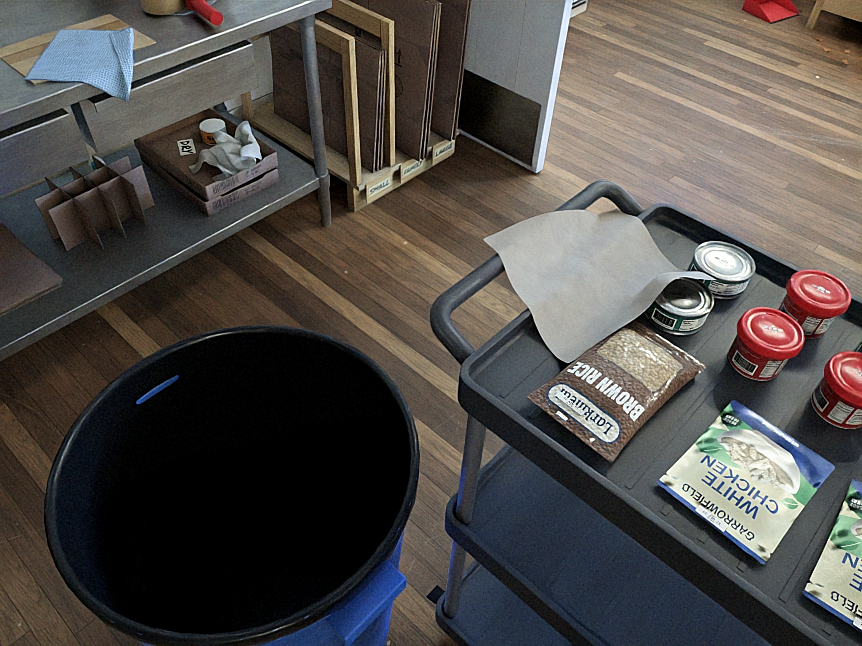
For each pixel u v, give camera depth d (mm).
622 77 3347
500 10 2456
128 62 1578
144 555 1296
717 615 1022
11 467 1788
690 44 3621
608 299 965
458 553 1185
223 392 1309
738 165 2869
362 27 2244
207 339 1210
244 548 1628
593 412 803
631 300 955
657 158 2880
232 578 1578
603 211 2621
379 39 2422
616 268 999
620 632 1000
